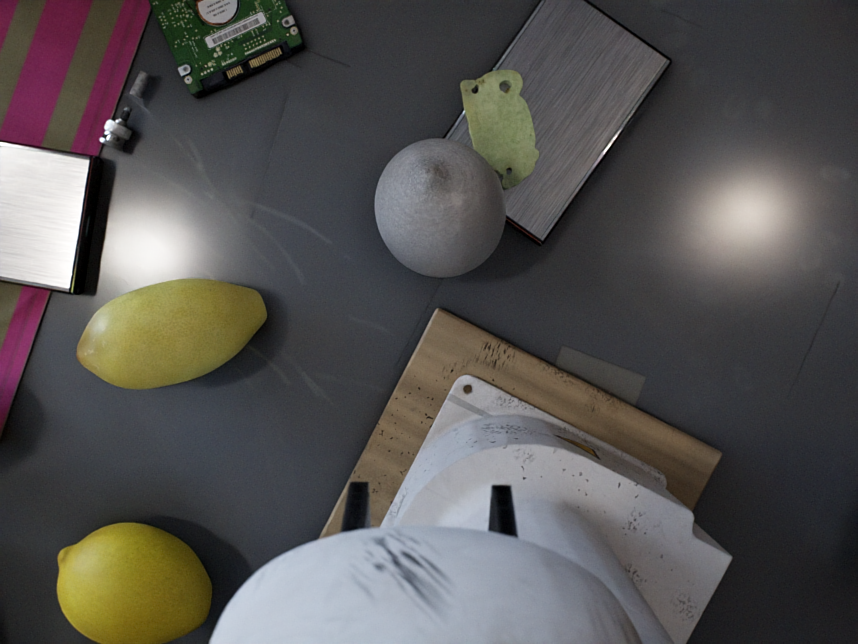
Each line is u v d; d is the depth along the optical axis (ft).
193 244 1.247
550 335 1.233
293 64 1.231
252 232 1.243
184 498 1.263
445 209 0.976
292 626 0.309
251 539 1.262
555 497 0.944
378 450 1.215
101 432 1.264
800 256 1.216
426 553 0.337
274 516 1.260
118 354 1.045
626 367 1.231
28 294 1.254
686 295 1.224
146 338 1.051
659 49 1.211
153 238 1.249
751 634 1.241
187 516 1.264
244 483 1.259
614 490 0.959
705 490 1.235
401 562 0.331
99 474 1.267
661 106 1.214
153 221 1.248
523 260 1.230
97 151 1.241
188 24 1.200
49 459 1.269
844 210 1.211
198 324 1.085
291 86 1.232
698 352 1.227
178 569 1.128
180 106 1.239
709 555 0.958
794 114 1.208
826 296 1.217
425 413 1.210
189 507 1.264
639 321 1.228
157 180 1.245
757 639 1.241
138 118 1.242
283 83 1.232
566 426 1.187
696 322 1.225
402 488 1.190
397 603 0.308
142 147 1.244
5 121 1.244
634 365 1.231
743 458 1.231
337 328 1.244
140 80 1.206
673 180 1.218
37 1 1.235
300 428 1.253
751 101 1.209
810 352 1.221
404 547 0.342
